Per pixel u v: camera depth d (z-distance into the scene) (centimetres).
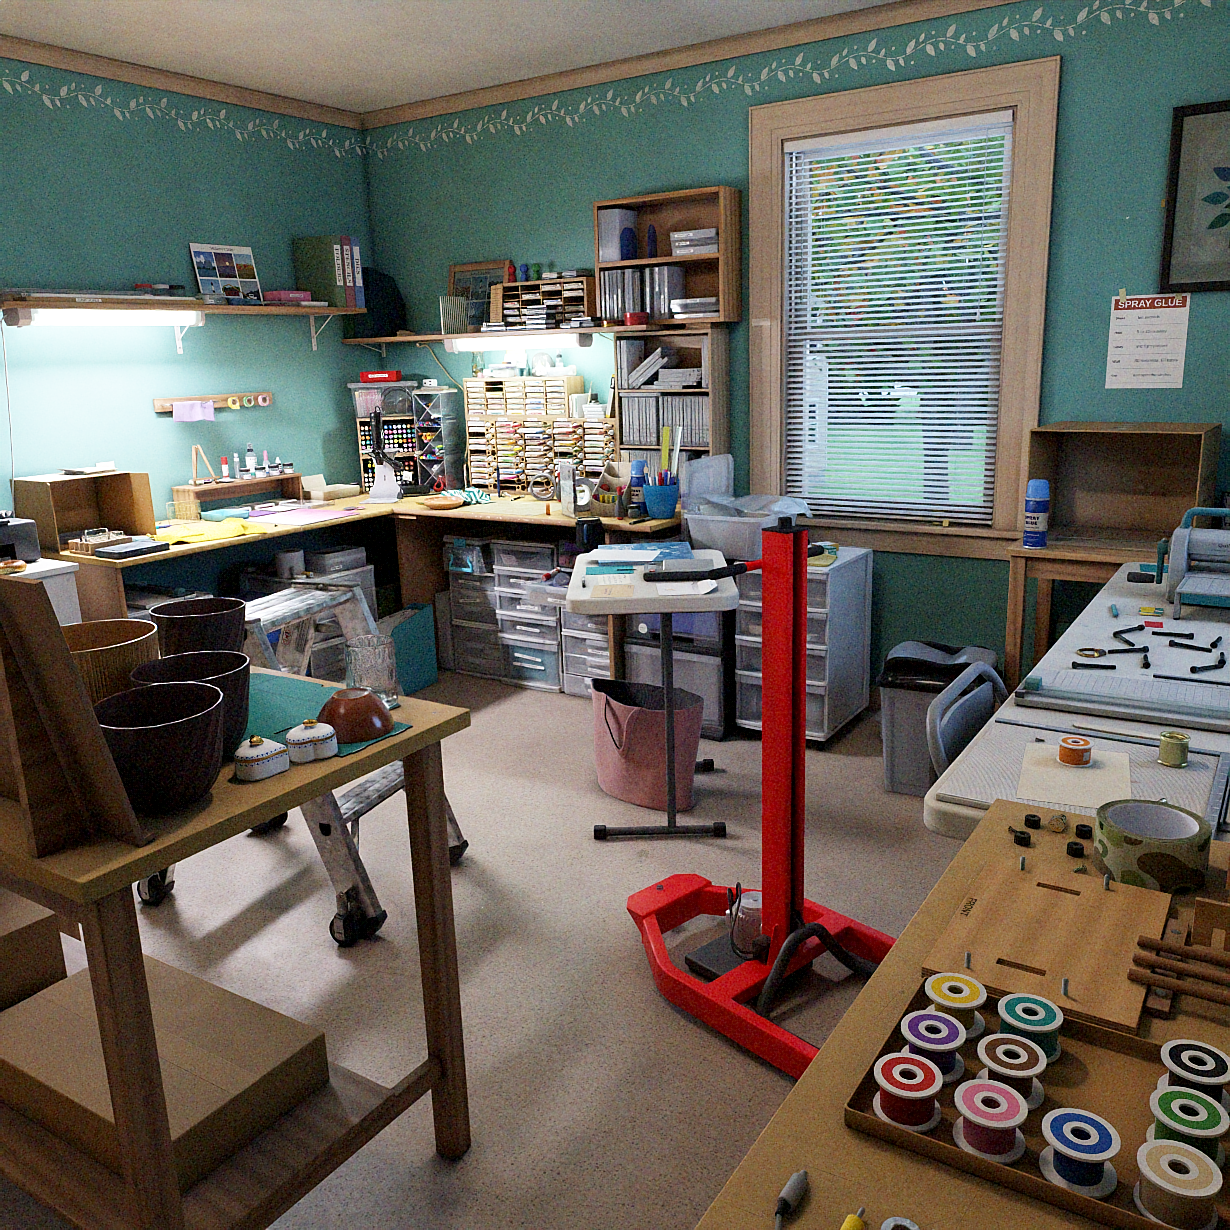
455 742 379.9
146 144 391.5
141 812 133.7
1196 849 105.1
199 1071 160.2
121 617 336.1
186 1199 147.5
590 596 278.5
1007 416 351.4
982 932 98.2
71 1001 179.0
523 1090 199.4
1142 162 316.2
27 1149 158.0
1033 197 332.7
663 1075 202.2
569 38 366.3
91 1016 174.7
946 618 378.8
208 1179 151.0
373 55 379.0
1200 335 317.7
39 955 196.8
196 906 271.0
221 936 256.4
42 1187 150.5
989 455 359.5
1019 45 327.1
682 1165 179.8
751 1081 199.8
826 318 380.2
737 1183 71.3
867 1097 78.7
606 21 348.8
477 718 404.3
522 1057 208.7
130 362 395.1
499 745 375.6
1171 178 311.2
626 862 286.7
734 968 229.7
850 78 356.5
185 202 407.1
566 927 255.3
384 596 484.7
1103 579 302.7
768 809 217.4
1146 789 142.4
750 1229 67.5
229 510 415.5
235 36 351.7
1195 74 304.4
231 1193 148.3
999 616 368.4
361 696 157.0
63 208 368.5
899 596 386.6
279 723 164.0
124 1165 131.8
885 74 350.2
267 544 456.0
